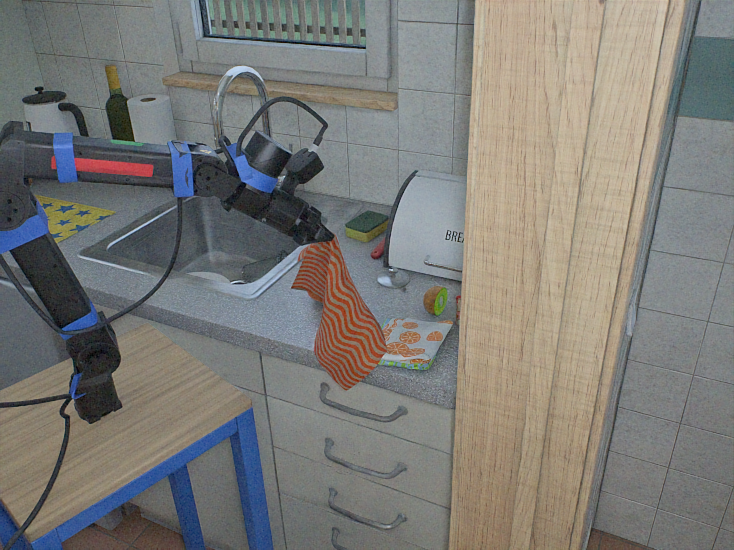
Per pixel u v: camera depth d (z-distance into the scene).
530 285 0.708
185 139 1.932
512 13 0.590
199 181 0.912
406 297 1.337
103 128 2.060
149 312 1.353
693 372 1.566
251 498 1.132
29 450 0.968
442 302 1.275
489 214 0.691
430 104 1.547
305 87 1.707
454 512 0.935
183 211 1.782
